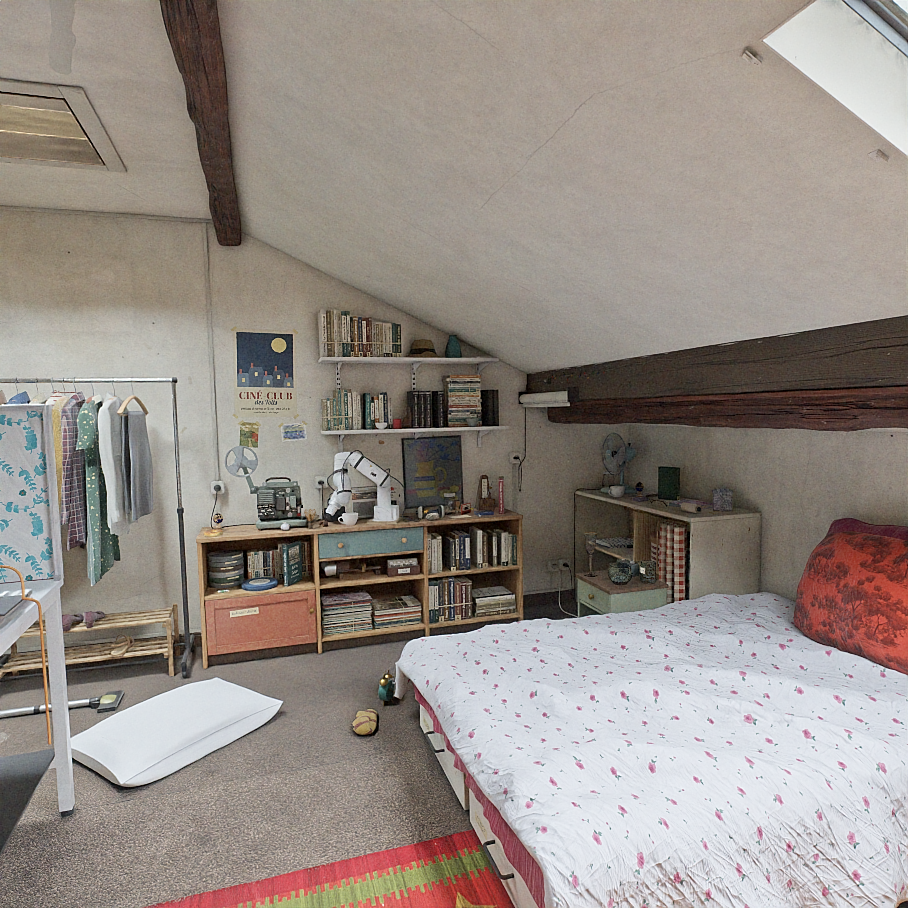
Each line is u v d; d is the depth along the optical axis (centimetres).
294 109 199.0
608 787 158.3
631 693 198.5
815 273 171.6
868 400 201.8
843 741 170.9
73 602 348.9
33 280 332.4
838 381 194.6
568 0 117.5
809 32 112.0
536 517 429.2
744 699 190.8
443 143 183.2
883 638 217.1
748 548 328.7
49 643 208.5
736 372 235.8
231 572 351.5
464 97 158.4
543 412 385.2
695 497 380.4
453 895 175.0
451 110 165.9
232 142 243.5
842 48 114.3
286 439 376.5
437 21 136.4
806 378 206.0
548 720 195.0
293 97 192.1
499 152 176.1
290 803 218.5
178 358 355.9
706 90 125.1
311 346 377.0
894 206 135.3
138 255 346.2
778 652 235.8
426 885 178.9
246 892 177.7
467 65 146.3
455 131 174.7
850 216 143.9
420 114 173.5
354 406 372.9
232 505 370.1
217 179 260.2
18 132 262.4
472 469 413.0
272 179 264.2
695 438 378.1
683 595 326.5
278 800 220.3
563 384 369.8
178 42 162.5
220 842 199.2
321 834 202.1
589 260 218.9
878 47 116.7
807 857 154.2
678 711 191.2
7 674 334.5
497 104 155.8
